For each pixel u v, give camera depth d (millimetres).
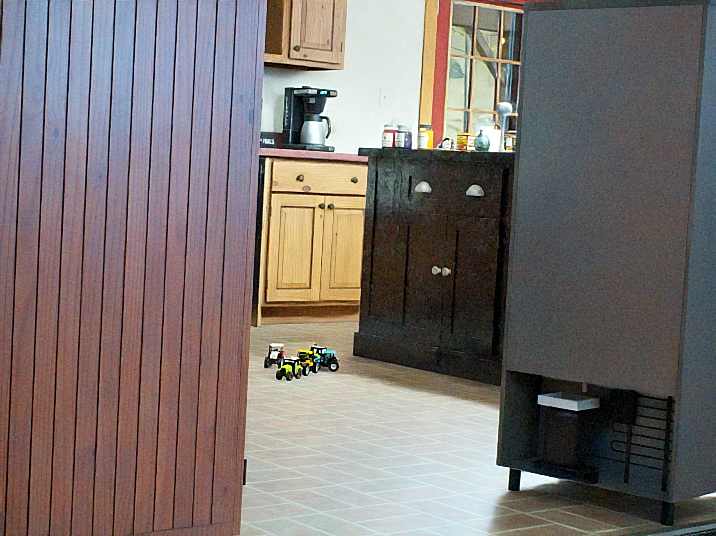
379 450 4348
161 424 2729
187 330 2747
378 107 8654
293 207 7562
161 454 2735
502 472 4123
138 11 2623
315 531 3335
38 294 2547
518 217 3833
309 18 7872
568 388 3960
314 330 7480
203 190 2743
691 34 3493
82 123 2572
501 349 5843
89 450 2638
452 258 6038
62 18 2531
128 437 2686
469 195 5971
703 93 3481
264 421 4734
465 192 5989
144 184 2662
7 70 2475
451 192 6055
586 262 3696
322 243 7697
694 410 3582
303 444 4377
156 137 2669
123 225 2642
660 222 3555
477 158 5900
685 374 3532
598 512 3686
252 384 5520
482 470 4135
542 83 3777
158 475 2734
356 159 7762
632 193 3605
